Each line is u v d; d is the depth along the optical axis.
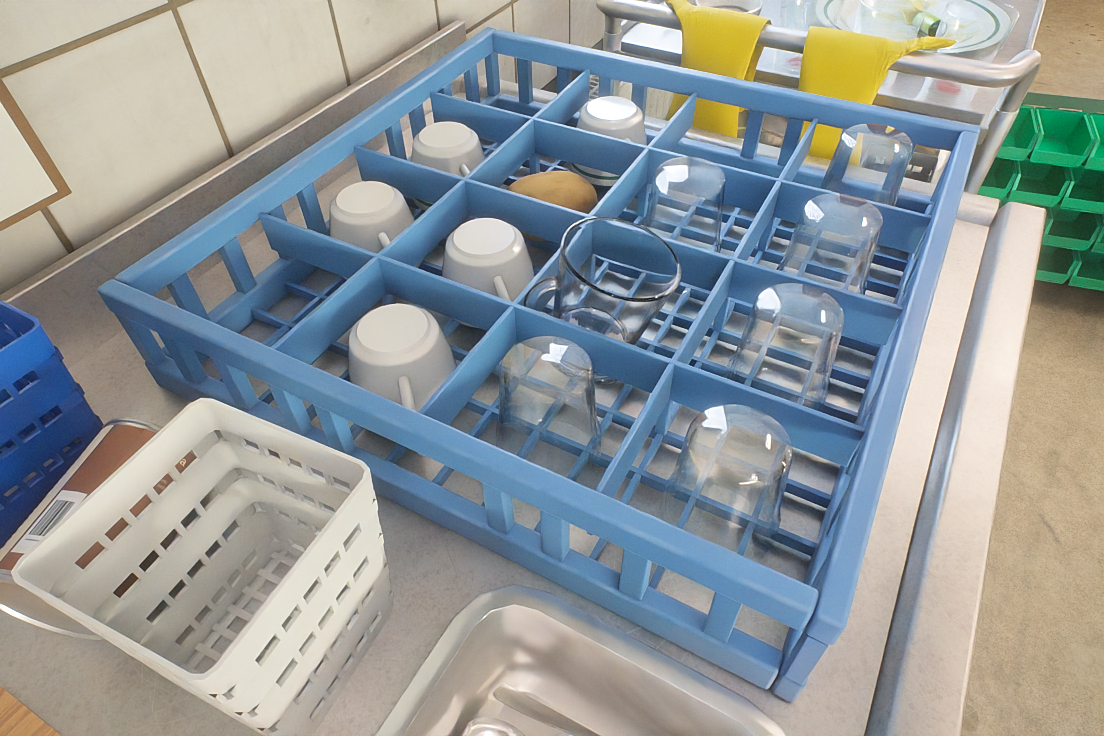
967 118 0.788
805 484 0.482
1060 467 1.506
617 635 0.347
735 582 0.331
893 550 0.447
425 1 0.804
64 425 0.442
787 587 0.326
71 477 0.410
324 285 0.634
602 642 0.344
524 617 0.364
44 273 0.531
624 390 0.524
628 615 0.412
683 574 0.350
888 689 0.383
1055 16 3.102
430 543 0.455
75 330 0.562
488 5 0.909
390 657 0.406
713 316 0.514
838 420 0.411
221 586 0.415
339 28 0.709
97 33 0.518
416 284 0.522
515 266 0.549
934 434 0.509
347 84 0.745
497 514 0.413
